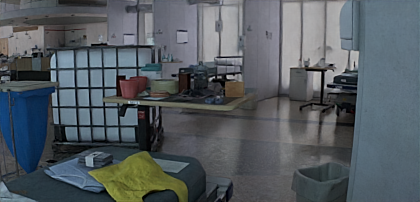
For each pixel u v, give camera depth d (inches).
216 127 199.69
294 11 312.50
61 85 141.17
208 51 374.66
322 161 137.41
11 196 40.26
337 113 232.03
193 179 52.01
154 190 45.44
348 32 68.18
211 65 300.37
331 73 300.77
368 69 66.68
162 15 331.18
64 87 140.15
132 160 51.22
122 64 140.70
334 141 168.04
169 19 339.99
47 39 654.10
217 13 361.38
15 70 405.74
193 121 215.87
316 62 307.54
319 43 303.29
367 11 65.26
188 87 79.35
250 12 273.57
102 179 45.86
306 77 295.87
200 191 54.17
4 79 407.97
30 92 94.07
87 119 143.99
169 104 66.64
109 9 392.64
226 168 130.51
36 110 98.83
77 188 45.34
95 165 50.48
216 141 169.27
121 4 406.93
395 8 58.91
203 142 167.30
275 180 117.87
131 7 408.44
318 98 310.78
